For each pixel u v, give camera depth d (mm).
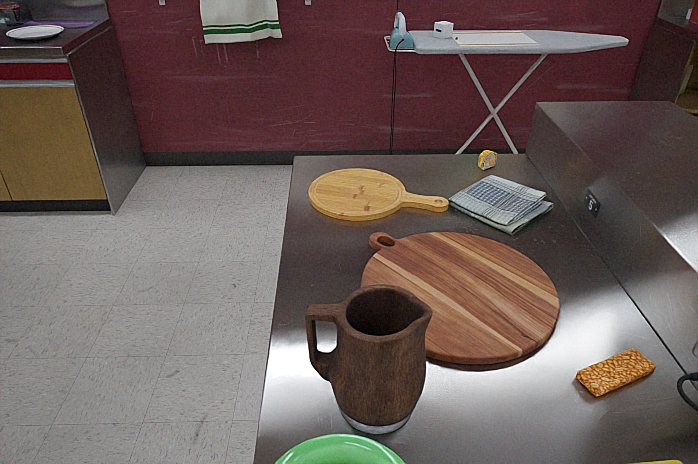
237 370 1980
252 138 3332
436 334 840
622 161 1072
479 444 693
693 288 776
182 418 1801
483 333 842
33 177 2756
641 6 2963
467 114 3287
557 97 3243
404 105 3242
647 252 888
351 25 2972
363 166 1377
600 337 858
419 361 658
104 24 2830
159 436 1742
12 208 2916
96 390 1899
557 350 834
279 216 2901
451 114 3284
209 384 1924
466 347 817
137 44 2993
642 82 3104
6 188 2787
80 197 2831
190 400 1864
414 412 735
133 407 1838
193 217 2889
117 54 2969
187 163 3410
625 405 746
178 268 2504
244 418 1802
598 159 1080
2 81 2491
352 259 1035
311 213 1179
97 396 1877
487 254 1023
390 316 716
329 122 3288
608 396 759
